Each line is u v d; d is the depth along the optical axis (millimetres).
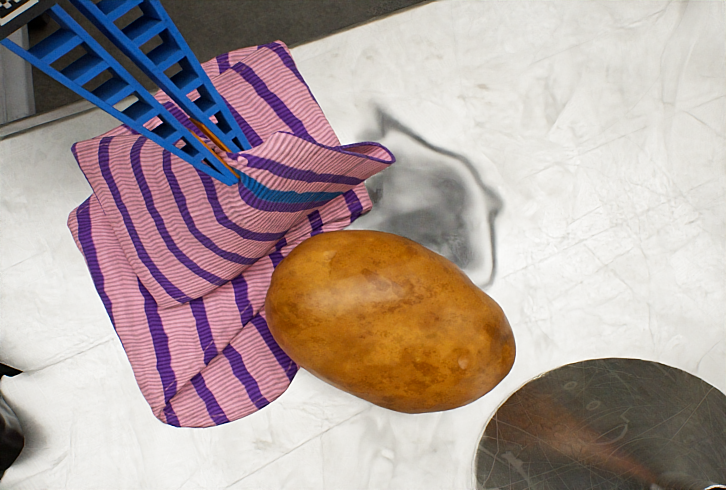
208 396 505
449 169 532
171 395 494
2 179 520
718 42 550
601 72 544
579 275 527
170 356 498
